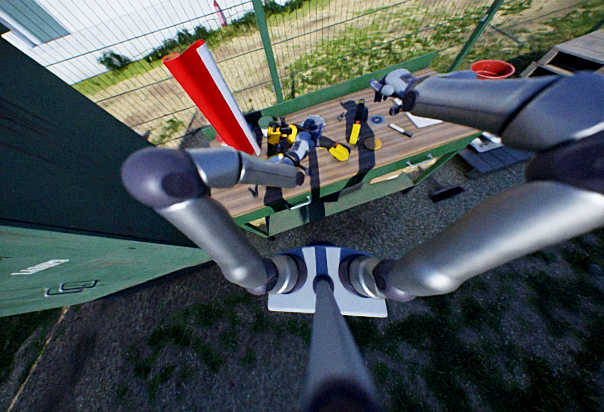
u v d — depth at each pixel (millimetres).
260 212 773
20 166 403
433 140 702
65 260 570
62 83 551
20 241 413
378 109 852
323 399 77
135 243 624
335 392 77
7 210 364
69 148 510
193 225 220
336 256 592
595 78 144
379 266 400
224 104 582
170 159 178
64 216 448
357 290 480
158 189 171
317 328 158
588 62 1450
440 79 274
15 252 445
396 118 800
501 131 202
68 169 490
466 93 228
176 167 179
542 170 161
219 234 253
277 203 743
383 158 695
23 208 386
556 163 150
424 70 959
